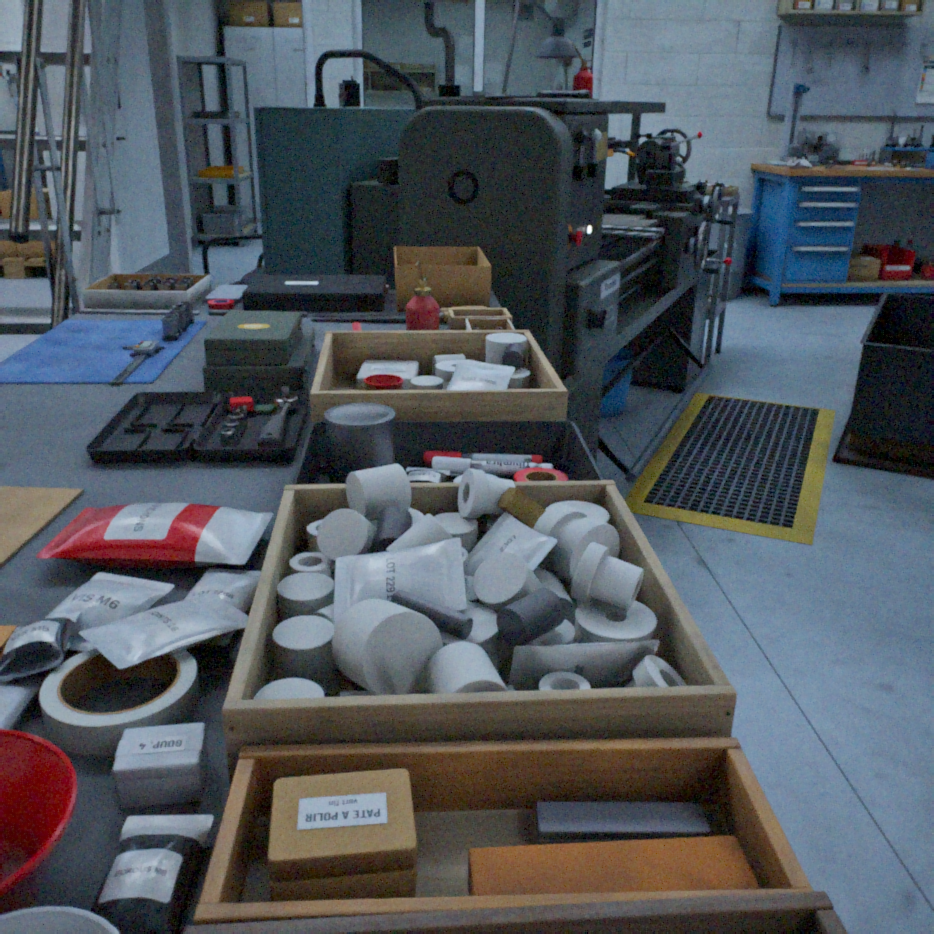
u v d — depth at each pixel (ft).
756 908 1.404
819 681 7.151
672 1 20.070
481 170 7.116
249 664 1.936
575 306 7.554
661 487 10.700
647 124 20.969
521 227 7.140
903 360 11.053
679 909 1.399
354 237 8.152
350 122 7.929
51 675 2.134
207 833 1.736
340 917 1.375
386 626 1.959
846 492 10.685
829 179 19.624
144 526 2.758
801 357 16.452
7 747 1.759
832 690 7.044
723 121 21.056
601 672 2.069
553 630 2.192
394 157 7.999
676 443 12.005
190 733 1.917
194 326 5.746
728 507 10.197
